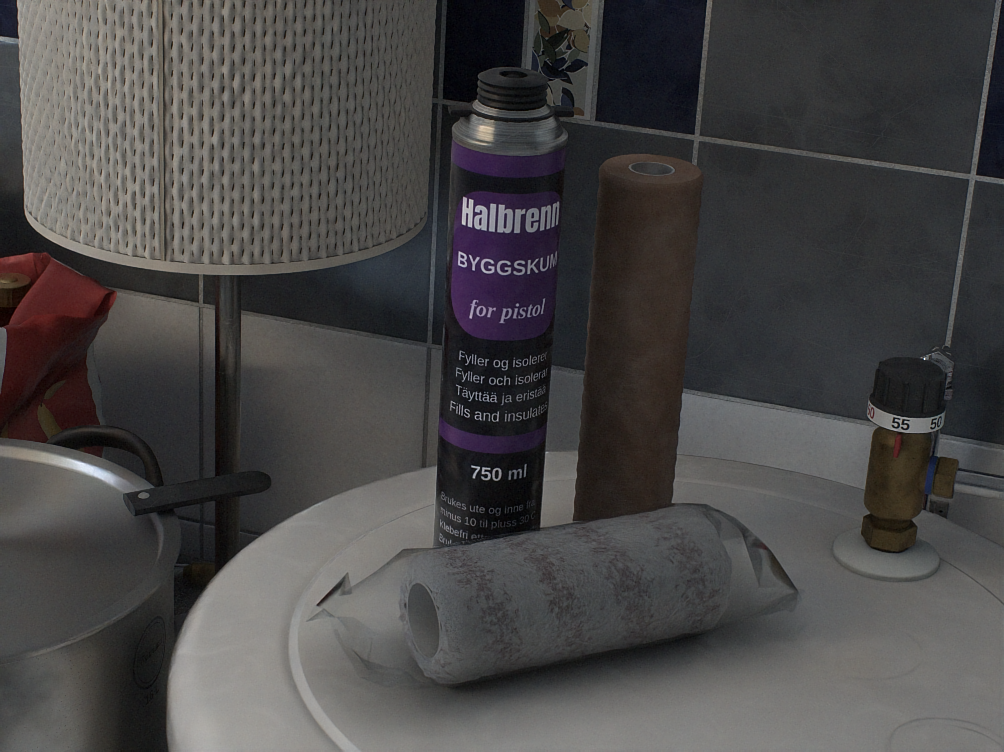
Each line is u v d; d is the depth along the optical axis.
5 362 1.452
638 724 1.129
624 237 1.211
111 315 1.741
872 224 1.502
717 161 1.523
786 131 1.498
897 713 1.154
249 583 1.260
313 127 1.325
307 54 1.304
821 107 1.484
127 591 1.260
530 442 1.209
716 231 1.542
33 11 1.340
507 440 1.201
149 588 1.248
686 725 1.130
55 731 1.213
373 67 1.338
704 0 1.484
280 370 1.707
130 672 1.251
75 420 1.611
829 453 1.576
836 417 1.565
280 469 1.741
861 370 1.545
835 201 1.505
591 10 1.512
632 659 1.192
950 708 1.161
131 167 1.323
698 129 1.520
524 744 1.105
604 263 1.226
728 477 1.432
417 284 1.638
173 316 1.721
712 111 1.511
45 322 1.482
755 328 1.560
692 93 1.511
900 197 1.489
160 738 1.310
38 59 1.351
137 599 1.235
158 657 1.285
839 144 1.489
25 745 1.204
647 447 1.260
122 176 1.329
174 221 1.330
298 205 1.340
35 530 1.326
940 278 1.500
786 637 1.225
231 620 1.218
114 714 1.246
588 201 1.567
